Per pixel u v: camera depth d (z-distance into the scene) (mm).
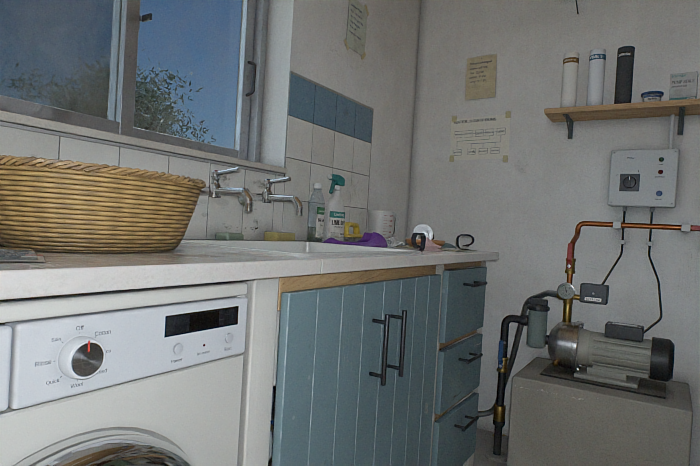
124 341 696
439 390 1664
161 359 749
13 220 757
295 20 1861
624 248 2211
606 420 1849
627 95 2109
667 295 2125
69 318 633
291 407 988
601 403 1859
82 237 783
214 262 775
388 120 2501
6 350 572
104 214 791
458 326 1761
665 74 2144
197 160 1518
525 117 2438
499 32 2511
